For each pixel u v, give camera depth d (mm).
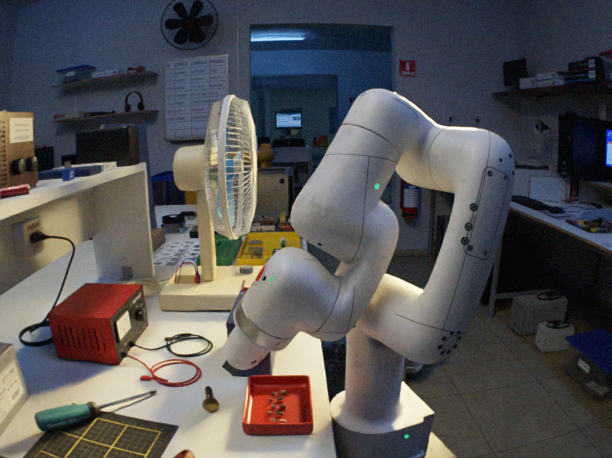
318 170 478
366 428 546
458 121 3769
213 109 861
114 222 1057
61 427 454
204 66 3567
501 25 3551
